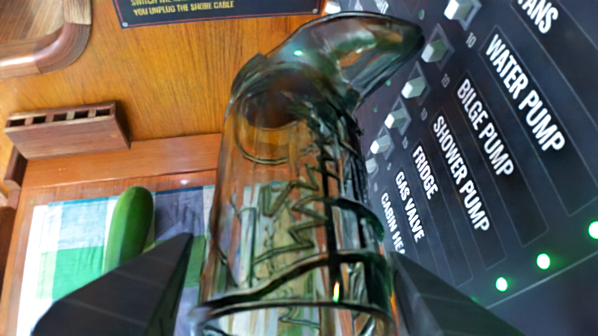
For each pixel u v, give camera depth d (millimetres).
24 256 484
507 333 97
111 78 488
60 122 492
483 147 194
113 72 480
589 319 131
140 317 88
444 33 221
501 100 179
